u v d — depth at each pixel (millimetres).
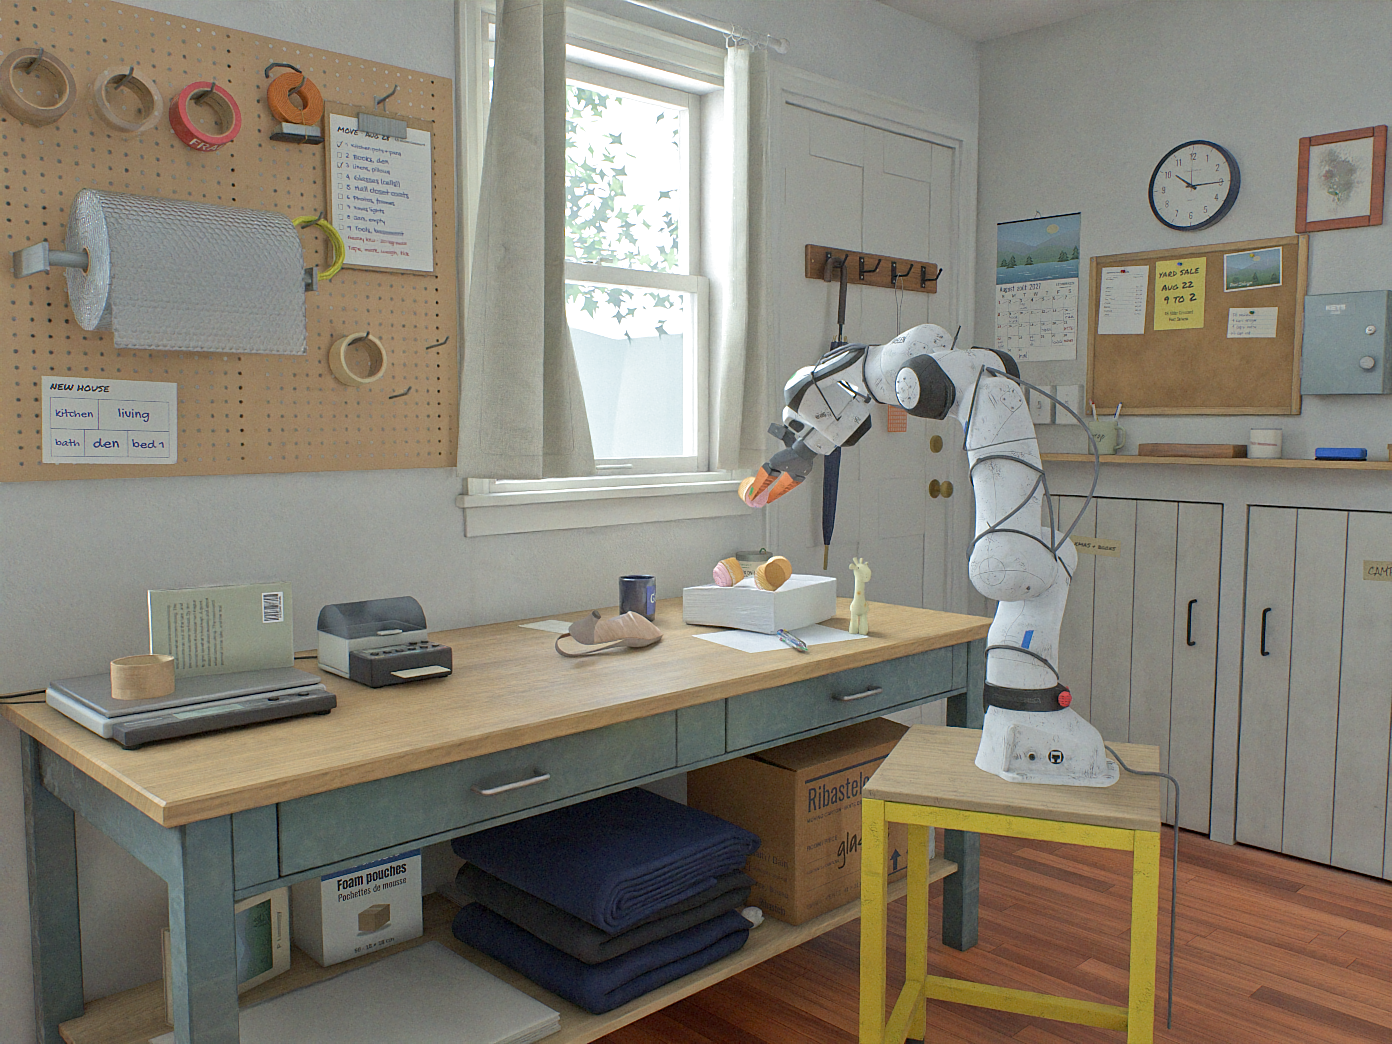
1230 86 3142
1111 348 3417
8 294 1846
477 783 1686
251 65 2085
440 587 2456
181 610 1787
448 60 2388
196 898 1413
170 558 2072
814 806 2292
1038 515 1835
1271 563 3146
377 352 2241
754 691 2081
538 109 2371
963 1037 2253
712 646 2281
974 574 1819
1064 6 3355
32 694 1884
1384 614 2957
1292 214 3050
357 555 2320
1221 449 3114
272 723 1706
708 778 2427
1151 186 3272
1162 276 3294
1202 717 3307
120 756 1540
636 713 1845
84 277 1807
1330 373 2939
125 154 1978
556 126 2424
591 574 2734
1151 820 1662
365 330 2270
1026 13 3414
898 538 3584
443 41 2378
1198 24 3192
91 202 1764
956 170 3636
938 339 2013
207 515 2112
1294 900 2892
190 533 2093
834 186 3271
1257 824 3216
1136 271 3347
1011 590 1790
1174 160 3235
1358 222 2922
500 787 1672
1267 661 3170
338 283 2226
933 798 1769
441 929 2265
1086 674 3555
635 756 1894
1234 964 2554
